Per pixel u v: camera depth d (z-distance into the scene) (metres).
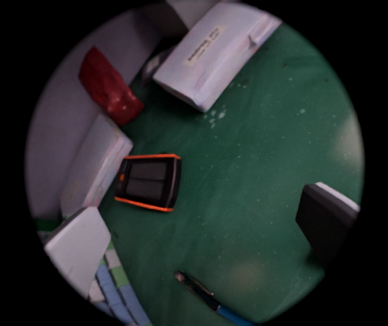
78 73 0.279
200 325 0.138
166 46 0.320
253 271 0.131
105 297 0.167
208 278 0.150
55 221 0.419
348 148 0.114
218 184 0.172
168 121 0.244
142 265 0.199
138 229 0.219
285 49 0.168
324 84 0.135
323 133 0.128
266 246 0.131
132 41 0.308
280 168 0.142
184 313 0.151
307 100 0.142
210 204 0.171
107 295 0.169
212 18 0.205
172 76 0.212
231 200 0.159
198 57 0.193
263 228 0.137
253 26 0.159
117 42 0.291
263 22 0.158
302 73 0.151
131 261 0.211
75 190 0.297
